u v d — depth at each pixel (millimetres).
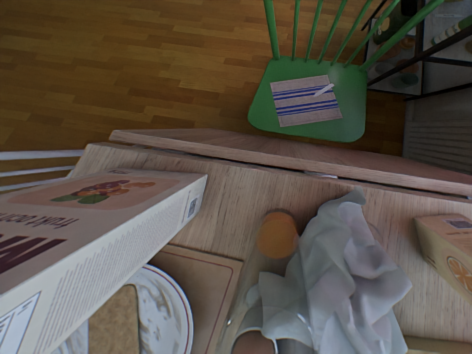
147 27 1182
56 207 141
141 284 213
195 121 1012
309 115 570
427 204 247
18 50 1136
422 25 535
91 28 1180
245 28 1179
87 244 103
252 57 1121
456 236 198
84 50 1136
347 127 560
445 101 784
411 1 825
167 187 197
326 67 616
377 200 248
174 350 192
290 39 1156
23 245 99
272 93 590
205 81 1078
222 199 249
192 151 294
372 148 971
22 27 1183
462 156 566
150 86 1070
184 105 1038
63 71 1097
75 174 258
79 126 1005
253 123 564
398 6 758
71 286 97
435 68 891
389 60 962
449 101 763
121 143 980
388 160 464
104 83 1075
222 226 240
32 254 93
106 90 1063
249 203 248
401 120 1013
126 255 131
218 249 233
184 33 1169
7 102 1044
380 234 237
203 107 1034
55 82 1077
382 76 694
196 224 241
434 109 833
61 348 196
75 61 1115
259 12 1214
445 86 803
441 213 244
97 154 265
